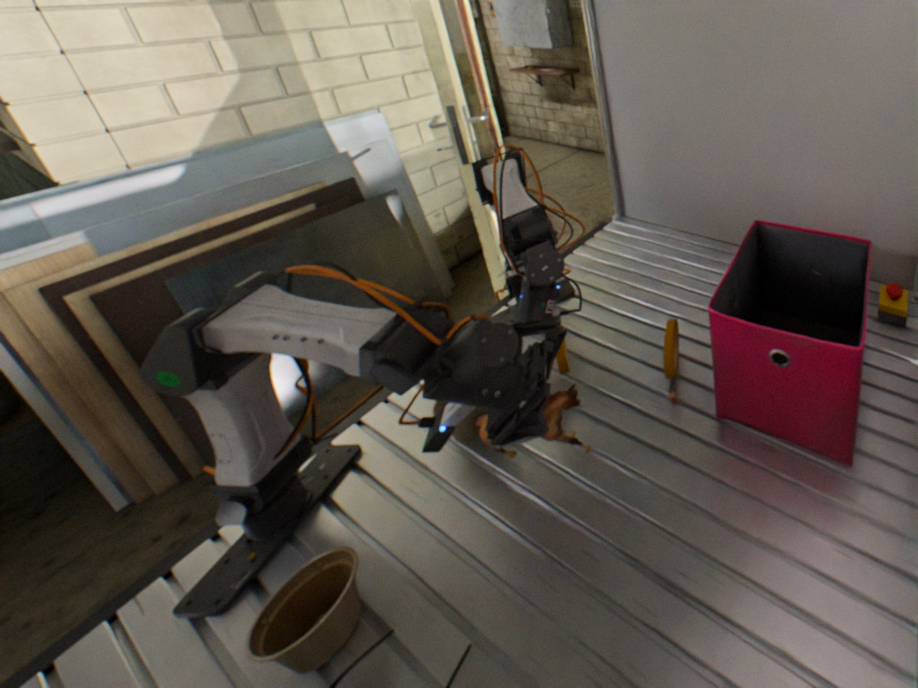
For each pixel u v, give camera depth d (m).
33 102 1.088
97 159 1.182
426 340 0.520
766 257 0.936
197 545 0.600
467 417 0.701
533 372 0.581
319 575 0.524
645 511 0.627
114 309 1.140
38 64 1.089
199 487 1.229
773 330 0.632
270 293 0.512
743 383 0.699
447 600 0.540
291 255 1.453
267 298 0.506
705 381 0.828
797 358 0.638
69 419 1.116
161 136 1.279
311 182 1.552
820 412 0.659
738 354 0.677
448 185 2.098
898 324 0.949
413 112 1.918
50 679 0.491
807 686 0.470
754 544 0.589
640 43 1.162
